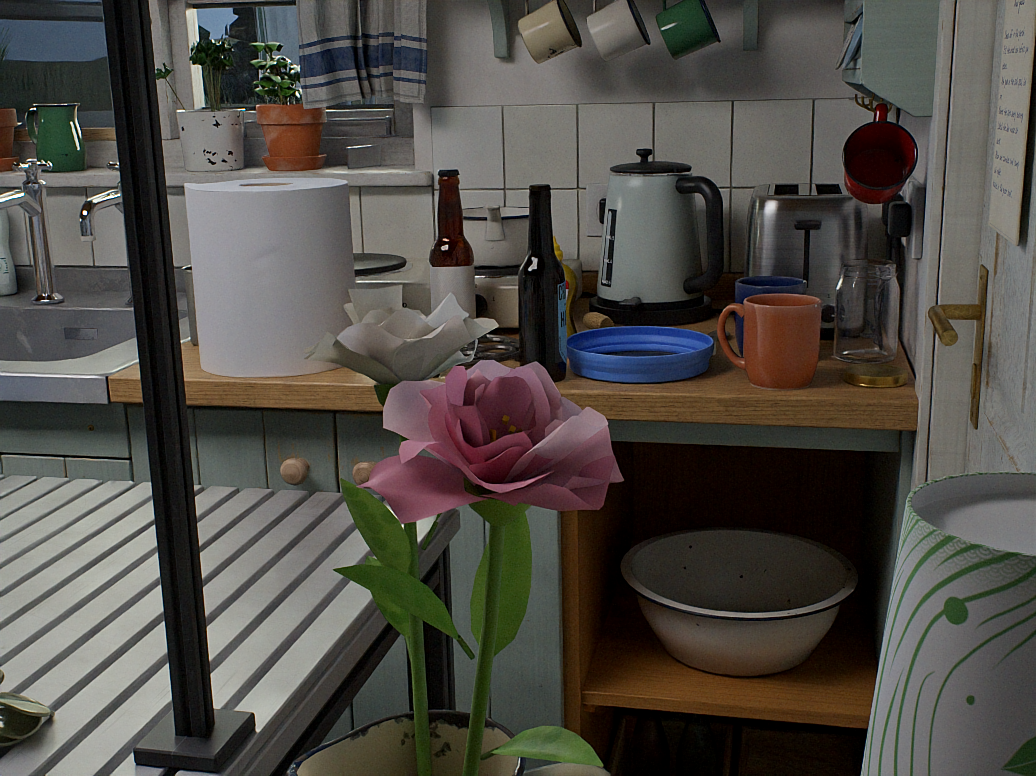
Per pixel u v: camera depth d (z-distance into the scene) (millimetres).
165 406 765
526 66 1926
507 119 1944
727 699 1527
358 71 1965
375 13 1930
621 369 1407
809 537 1998
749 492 2001
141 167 730
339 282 1514
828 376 1427
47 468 1608
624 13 1733
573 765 523
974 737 239
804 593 1724
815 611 1513
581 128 1923
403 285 1726
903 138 1366
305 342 1490
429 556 1208
